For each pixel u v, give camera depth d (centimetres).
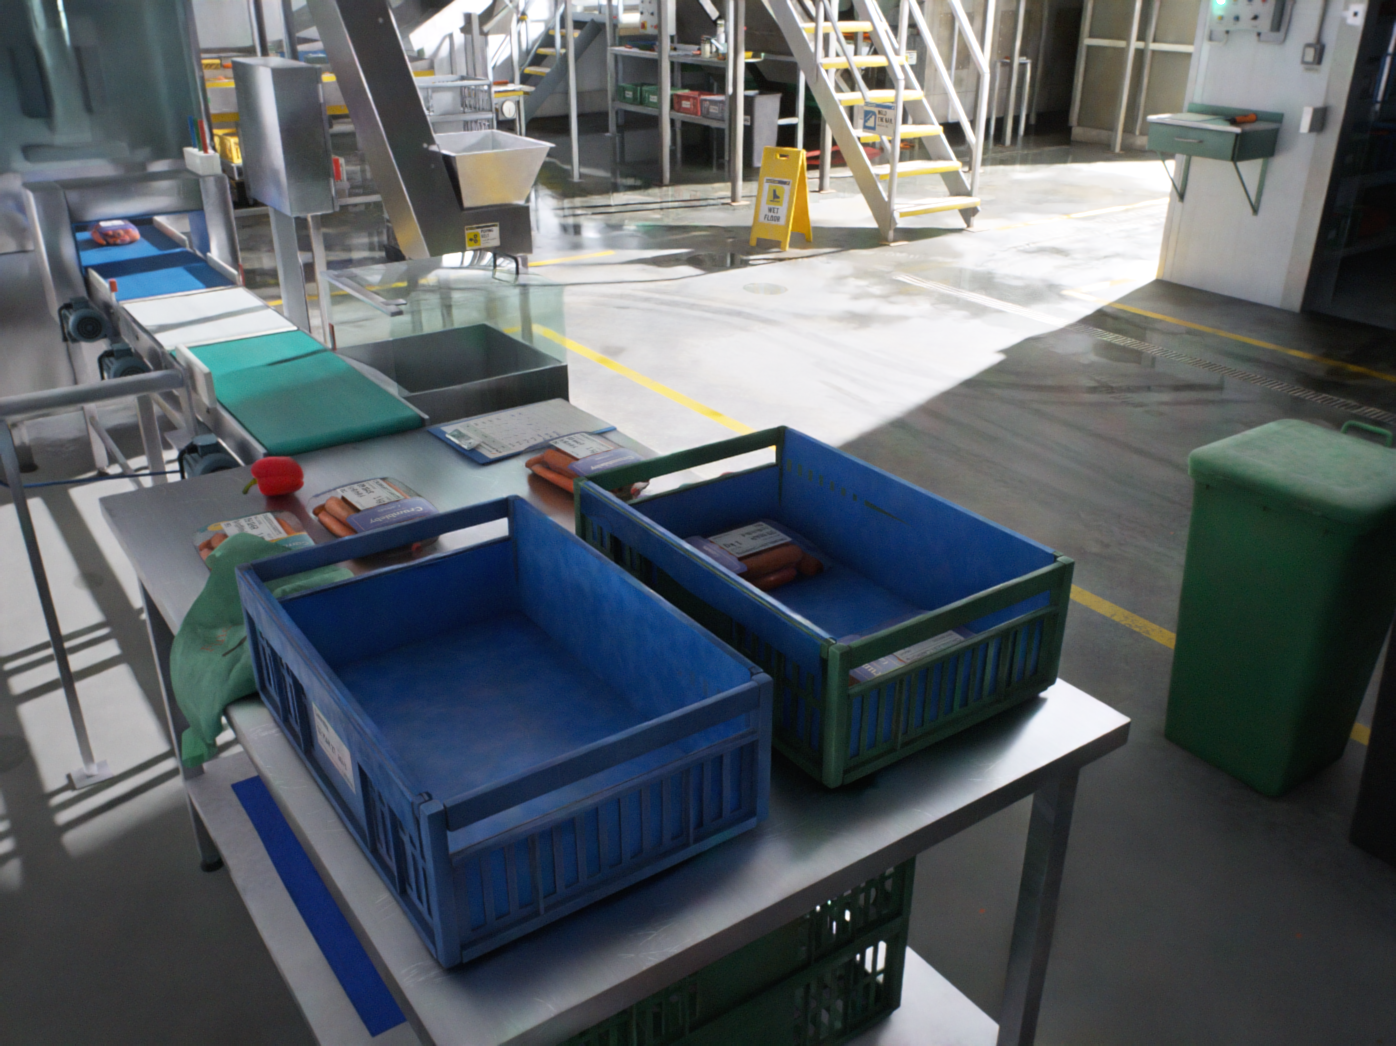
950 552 172.9
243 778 244.8
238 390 270.0
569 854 123.9
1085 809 274.0
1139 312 646.1
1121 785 281.8
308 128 307.7
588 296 673.4
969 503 424.3
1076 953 234.8
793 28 821.8
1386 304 661.6
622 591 151.6
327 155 313.1
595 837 125.2
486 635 174.0
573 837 123.4
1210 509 267.9
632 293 679.4
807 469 195.9
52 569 378.2
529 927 122.4
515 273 292.2
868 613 179.9
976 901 247.5
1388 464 258.6
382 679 163.5
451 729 153.1
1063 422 496.6
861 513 187.2
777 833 137.9
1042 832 164.7
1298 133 623.4
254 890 215.8
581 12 1316.7
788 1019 175.2
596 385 537.3
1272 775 275.0
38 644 337.7
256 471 217.2
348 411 258.0
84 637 341.1
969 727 156.7
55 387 440.4
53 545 393.3
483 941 119.6
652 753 148.6
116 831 266.5
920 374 551.9
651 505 188.2
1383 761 251.0
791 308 652.0
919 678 147.7
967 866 256.9
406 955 121.1
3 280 418.8
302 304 337.4
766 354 578.5
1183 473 448.8
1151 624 348.8
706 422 495.9
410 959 120.7
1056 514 416.2
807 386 536.6
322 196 315.7
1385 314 643.6
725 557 183.1
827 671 139.3
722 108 1130.3
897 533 181.3
